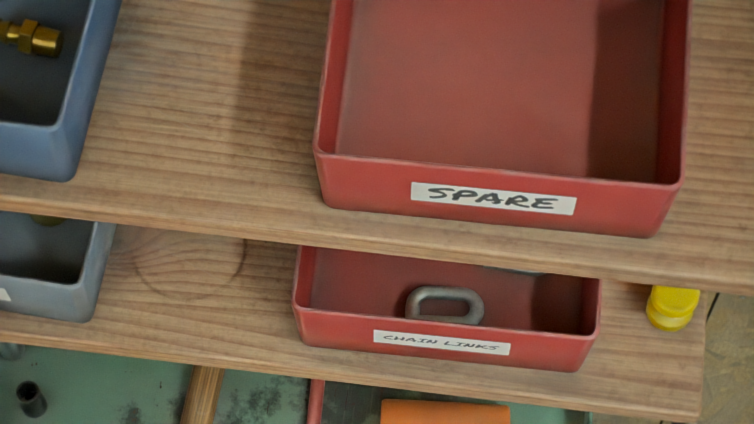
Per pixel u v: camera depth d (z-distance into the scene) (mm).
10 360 1650
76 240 1298
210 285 1287
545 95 1089
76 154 1062
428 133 1080
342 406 1631
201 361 1274
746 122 1083
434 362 1262
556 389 1253
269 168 1076
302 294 1236
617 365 1259
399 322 1196
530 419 1624
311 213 1064
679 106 1014
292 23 1114
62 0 1119
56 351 1655
